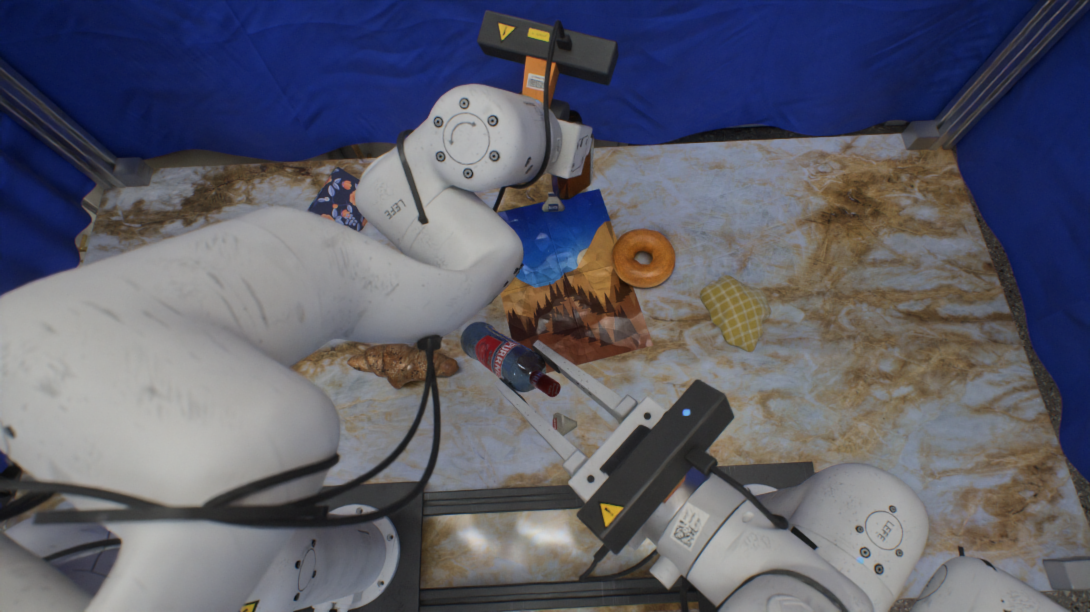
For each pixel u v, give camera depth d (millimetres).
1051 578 750
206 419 200
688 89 912
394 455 289
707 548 391
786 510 559
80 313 212
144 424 196
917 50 864
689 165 1004
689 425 372
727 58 874
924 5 781
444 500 777
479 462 820
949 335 882
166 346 214
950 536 777
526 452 825
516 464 819
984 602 422
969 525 782
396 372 826
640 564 459
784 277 922
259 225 294
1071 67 776
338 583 595
